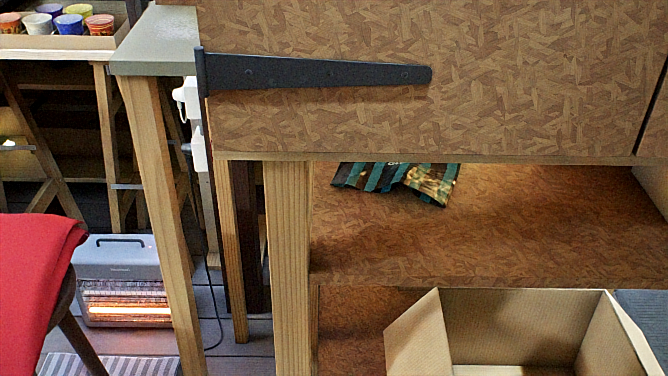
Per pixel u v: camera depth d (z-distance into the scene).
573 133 0.533
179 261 0.913
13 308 0.879
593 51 0.487
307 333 0.754
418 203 0.804
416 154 0.570
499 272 0.698
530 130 0.531
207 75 0.499
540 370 1.403
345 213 0.785
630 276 0.696
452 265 0.707
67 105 2.265
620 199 0.818
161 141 0.796
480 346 1.373
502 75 0.500
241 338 1.671
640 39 0.481
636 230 0.764
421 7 0.466
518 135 0.534
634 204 0.809
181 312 0.981
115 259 1.563
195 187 1.996
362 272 0.695
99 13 1.498
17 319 0.875
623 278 0.693
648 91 0.508
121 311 1.657
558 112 0.520
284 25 0.476
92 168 2.136
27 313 0.882
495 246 0.735
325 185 0.835
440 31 0.478
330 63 0.492
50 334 1.702
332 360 1.424
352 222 0.770
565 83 0.504
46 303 0.911
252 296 1.728
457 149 0.544
